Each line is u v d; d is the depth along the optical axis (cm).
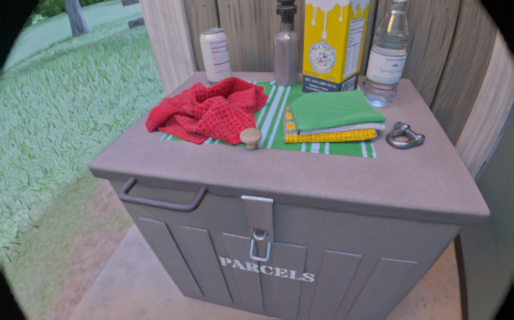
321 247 38.5
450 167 32.1
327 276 43.3
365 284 42.7
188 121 42.8
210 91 46.0
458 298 64.4
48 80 279.6
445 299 65.0
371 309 48.9
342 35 40.9
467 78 56.5
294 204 31.9
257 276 49.7
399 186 30.0
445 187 29.3
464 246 71.1
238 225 39.8
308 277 45.0
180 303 70.7
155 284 75.6
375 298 45.3
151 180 35.7
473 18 47.1
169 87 77.4
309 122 38.2
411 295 67.5
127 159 38.1
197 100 45.9
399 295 43.5
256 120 45.0
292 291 50.8
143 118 49.0
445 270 71.9
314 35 44.7
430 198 28.1
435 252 33.3
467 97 59.5
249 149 38.1
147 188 39.0
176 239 48.2
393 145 36.0
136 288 74.6
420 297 66.6
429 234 31.2
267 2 57.4
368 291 44.0
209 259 49.7
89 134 158.8
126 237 90.3
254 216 34.8
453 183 29.7
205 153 38.0
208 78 59.9
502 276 46.5
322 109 40.6
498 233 53.8
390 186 30.1
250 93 46.8
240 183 32.4
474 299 56.4
